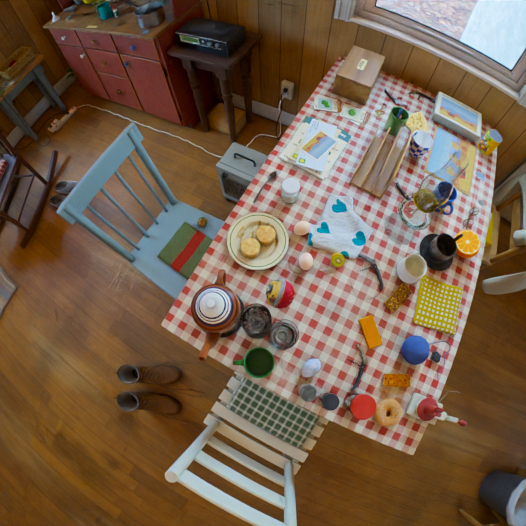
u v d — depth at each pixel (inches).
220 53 53.83
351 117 46.47
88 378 59.98
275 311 36.16
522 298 64.47
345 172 42.87
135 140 39.25
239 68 71.97
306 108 47.43
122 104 84.46
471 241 35.88
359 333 35.02
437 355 32.86
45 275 68.66
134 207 74.88
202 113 75.49
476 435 53.47
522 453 50.10
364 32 47.58
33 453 52.40
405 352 32.15
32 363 60.60
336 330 35.22
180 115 75.61
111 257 70.19
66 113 86.84
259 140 81.48
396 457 53.37
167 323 35.74
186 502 50.66
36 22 67.18
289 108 77.10
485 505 46.35
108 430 55.95
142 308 65.82
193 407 58.35
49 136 85.85
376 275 37.48
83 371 60.51
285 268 38.00
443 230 39.55
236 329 34.80
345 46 52.52
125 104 82.88
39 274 68.77
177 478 23.54
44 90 82.59
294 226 39.96
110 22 55.24
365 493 50.79
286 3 49.26
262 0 50.72
